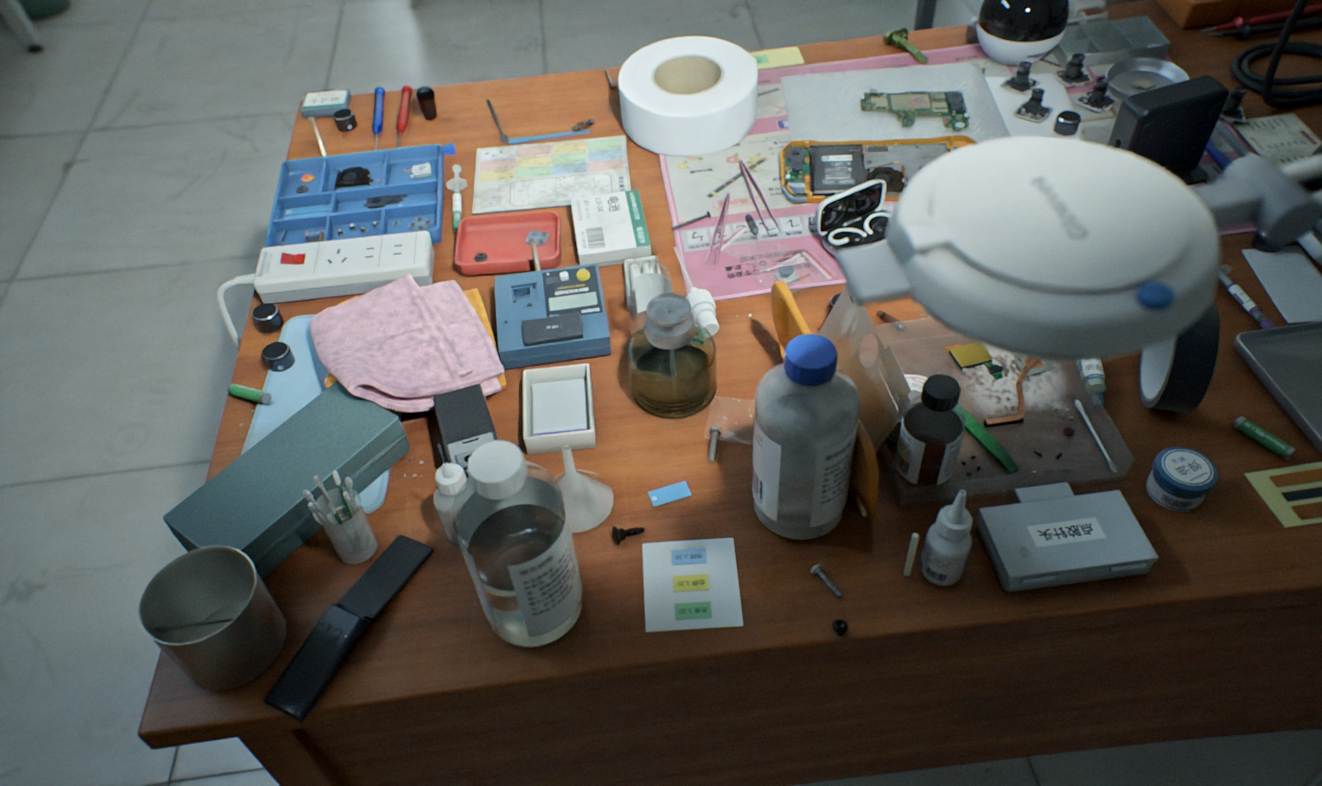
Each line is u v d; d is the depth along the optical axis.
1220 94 0.936
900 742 0.940
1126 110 0.943
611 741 0.872
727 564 0.737
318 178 1.106
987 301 0.395
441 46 2.844
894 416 0.756
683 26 2.838
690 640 0.698
